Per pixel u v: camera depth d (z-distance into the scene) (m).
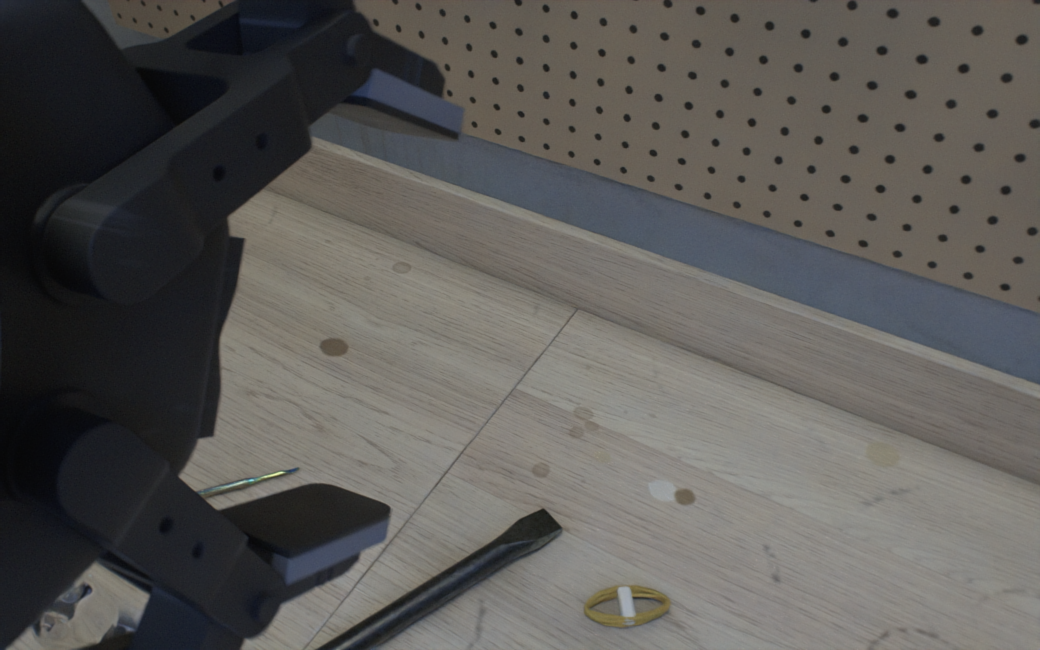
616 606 0.640
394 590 0.654
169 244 0.106
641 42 0.652
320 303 0.884
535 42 0.702
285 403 0.790
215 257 0.126
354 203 0.954
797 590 0.645
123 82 0.106
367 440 0.757
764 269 0.754
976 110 0.556
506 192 0.862
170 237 0.106
